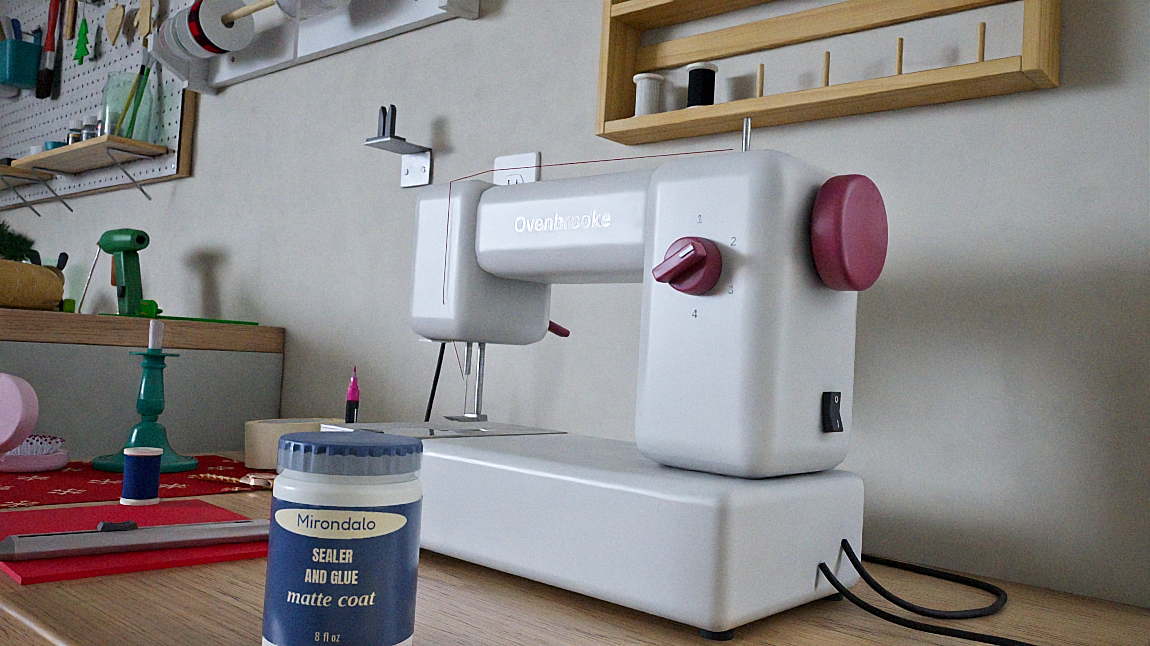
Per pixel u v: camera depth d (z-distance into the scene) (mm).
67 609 471
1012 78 658
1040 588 649
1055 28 662
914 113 744
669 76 911
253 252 1417
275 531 405
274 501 409
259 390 1309
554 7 1023
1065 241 664
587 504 531
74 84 1885
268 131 1413
